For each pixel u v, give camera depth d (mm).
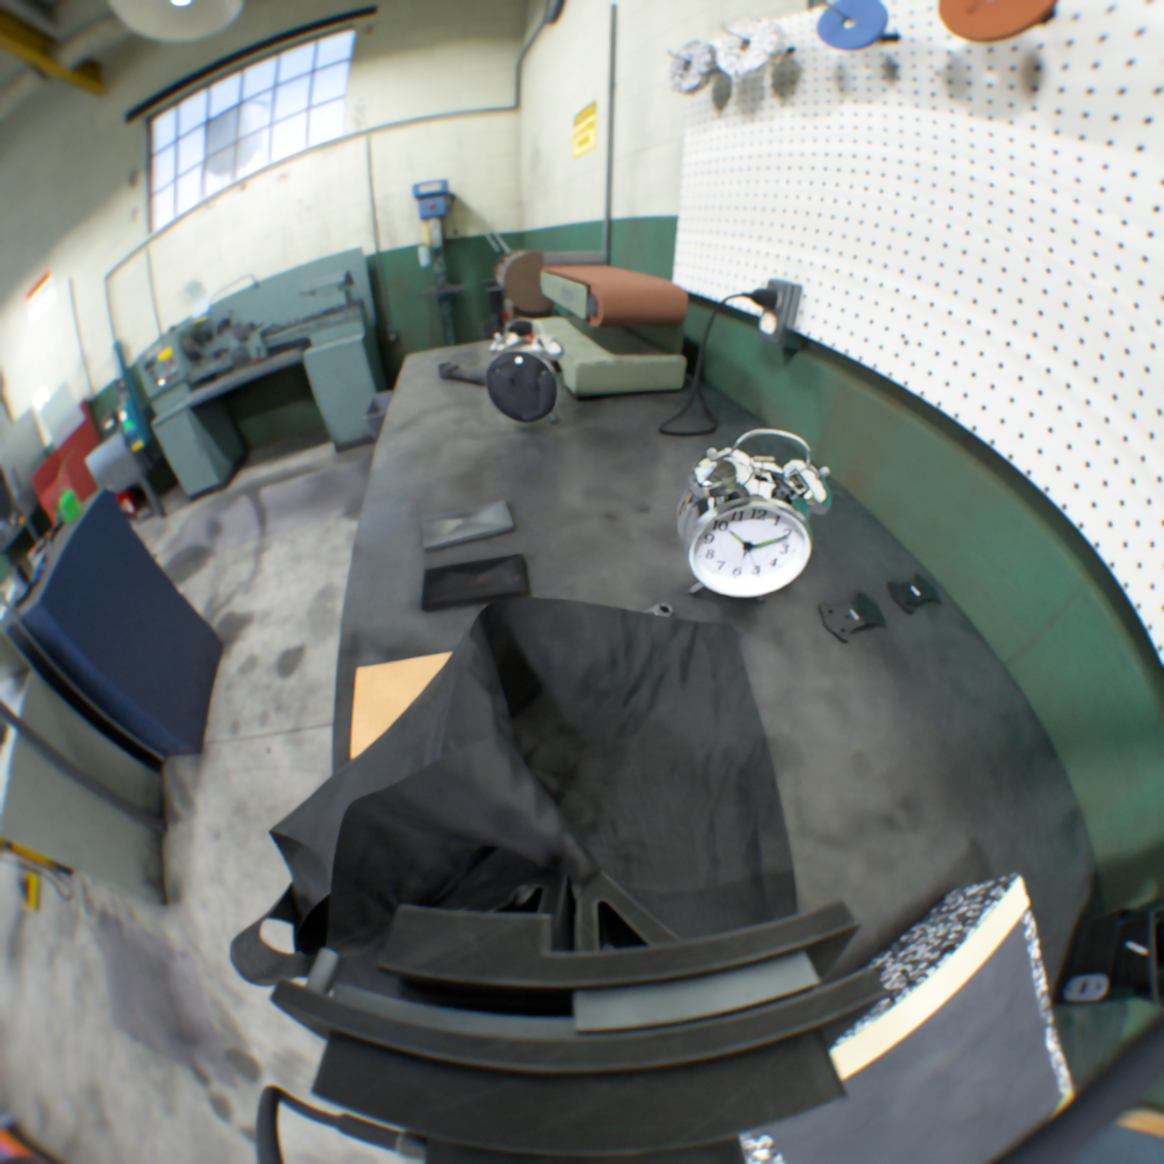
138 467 1607
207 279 1405
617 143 731
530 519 441
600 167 877
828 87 173
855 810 230
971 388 272
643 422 617
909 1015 75
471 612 351
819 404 519
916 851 200
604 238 994
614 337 760
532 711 254
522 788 98
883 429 424
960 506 345
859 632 341
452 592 358
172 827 720
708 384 762
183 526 1858
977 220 161
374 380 2170
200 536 1765
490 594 358
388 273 2066
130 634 726
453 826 100
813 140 271
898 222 253
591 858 97
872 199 264
